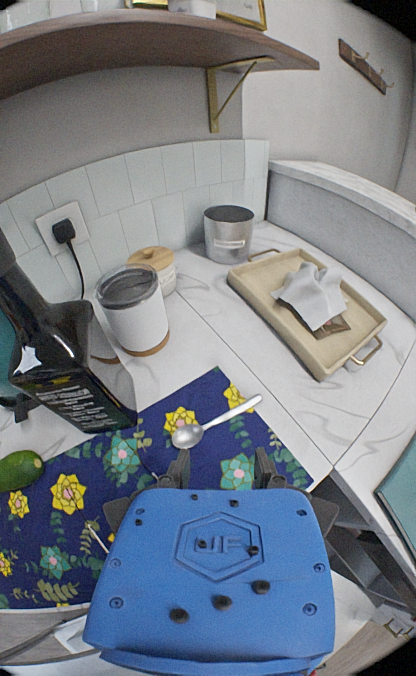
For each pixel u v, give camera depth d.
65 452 0.267
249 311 0.394
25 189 0.266
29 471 0.208
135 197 0.386
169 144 0.340
